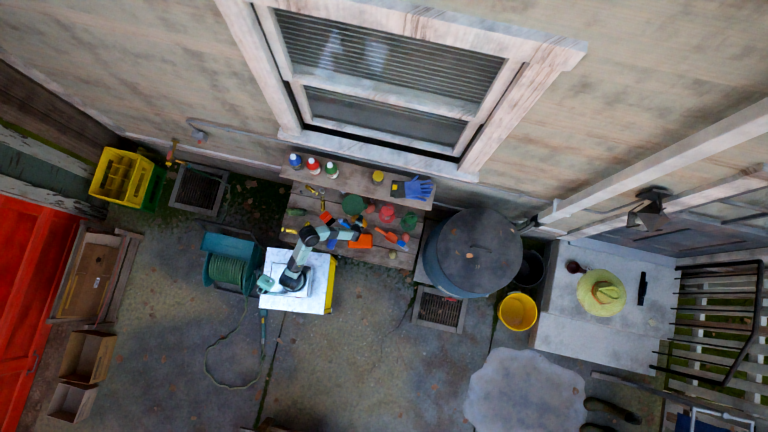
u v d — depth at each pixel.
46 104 3.207
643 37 1.302
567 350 4.042
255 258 3.873
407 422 4.099
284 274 3.083
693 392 3.809
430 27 1.429
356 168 3.109
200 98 2.659
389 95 2.149
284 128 2.745
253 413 4.093
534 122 1.980
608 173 2.367
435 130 3.161
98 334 4.042
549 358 4.205
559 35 1.383
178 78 2.432
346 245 3.506
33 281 3.842
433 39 1.488
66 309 3.783
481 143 2.275
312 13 1.499
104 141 3.911
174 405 4.095
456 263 3.065
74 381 3.889
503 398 4.140
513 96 1.745
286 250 3.545
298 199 3.559
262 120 2.787
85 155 3.716
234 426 4.073
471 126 2.328
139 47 2.146
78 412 3.896
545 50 1.409
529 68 1.536
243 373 4.148
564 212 2.814
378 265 4.322
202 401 4.104
